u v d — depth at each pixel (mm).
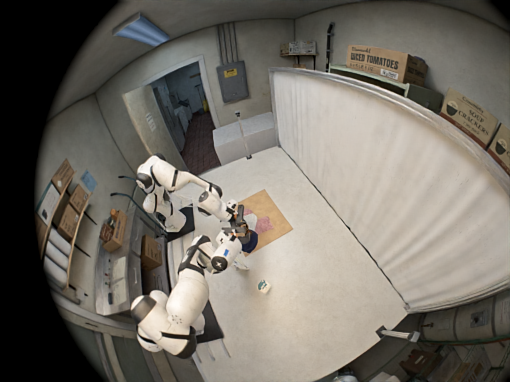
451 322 706
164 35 539
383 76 680
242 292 763
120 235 795
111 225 779
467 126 477
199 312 293
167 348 159
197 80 4505
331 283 812
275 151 1609
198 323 546
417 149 411
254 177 1357
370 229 821
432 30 412
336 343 586
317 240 988
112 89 606
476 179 252
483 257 252
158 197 744
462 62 405
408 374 638
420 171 434
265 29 1453
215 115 2166
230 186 1291
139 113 949
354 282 808
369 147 604
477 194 256
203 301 330
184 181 624
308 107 870
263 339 596
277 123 1452
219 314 660
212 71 1610
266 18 1290
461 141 245
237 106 2286
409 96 570
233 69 1698
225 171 1423
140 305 170
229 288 770
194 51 1196
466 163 269
